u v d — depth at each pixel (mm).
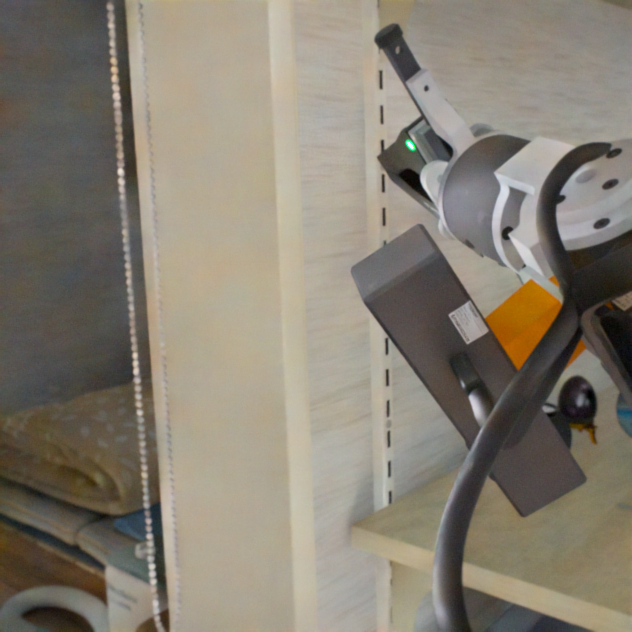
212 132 580
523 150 337
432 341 277
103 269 3253
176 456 666
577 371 975
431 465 748
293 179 558
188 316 629
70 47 3061
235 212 577
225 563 645
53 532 2361
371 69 621
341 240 624
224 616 656
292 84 550
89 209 3182
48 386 3105
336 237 619
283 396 573
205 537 657
